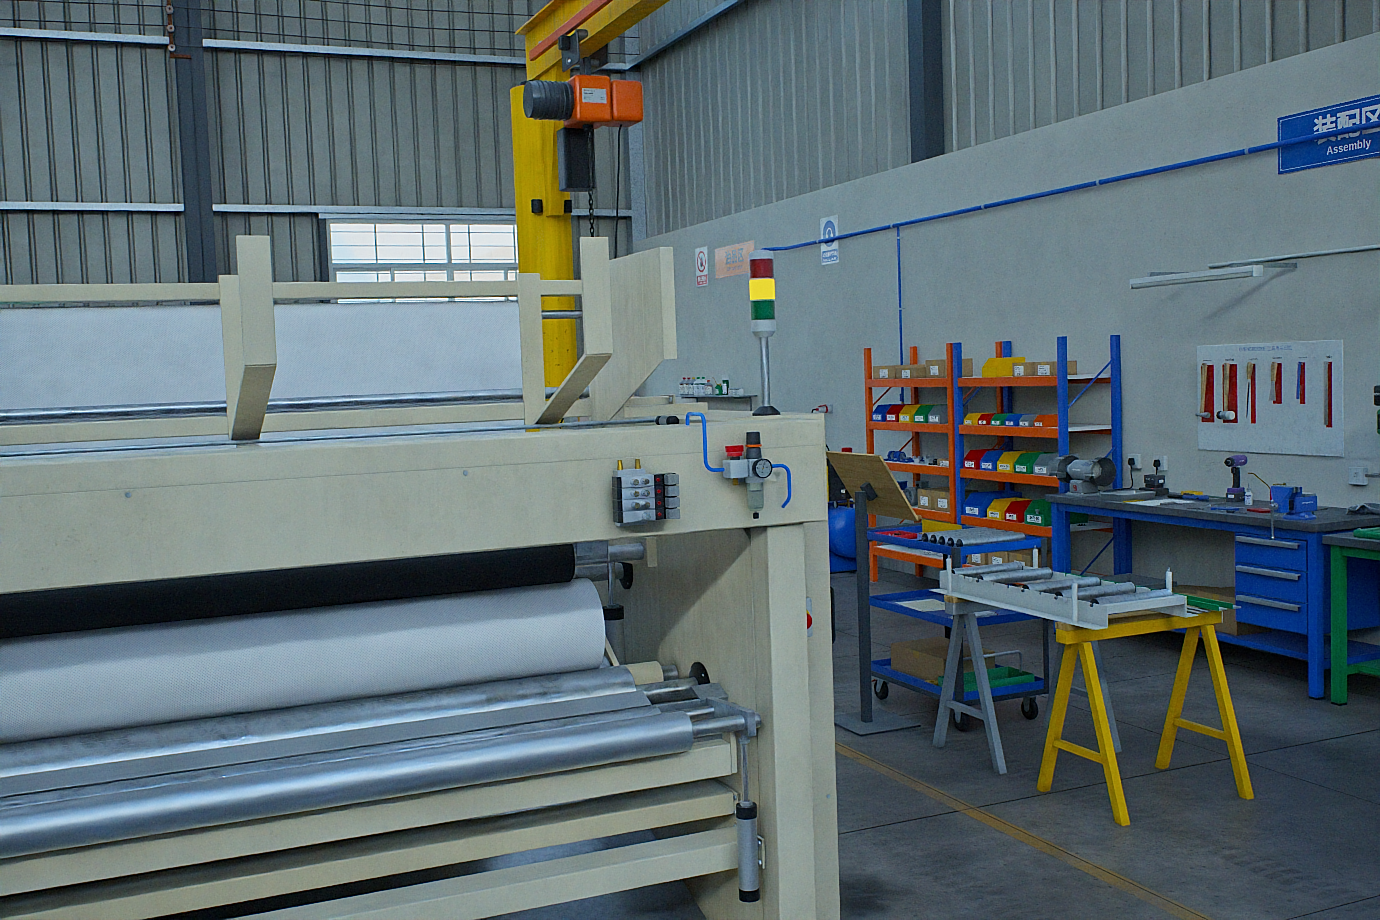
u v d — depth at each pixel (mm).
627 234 16044
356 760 2595
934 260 10241
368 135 14802
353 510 2525
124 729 2762
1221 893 4203
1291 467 7280
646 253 2861
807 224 12015
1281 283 7264
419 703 2956
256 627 2864
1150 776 5395
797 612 2930
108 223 13827
